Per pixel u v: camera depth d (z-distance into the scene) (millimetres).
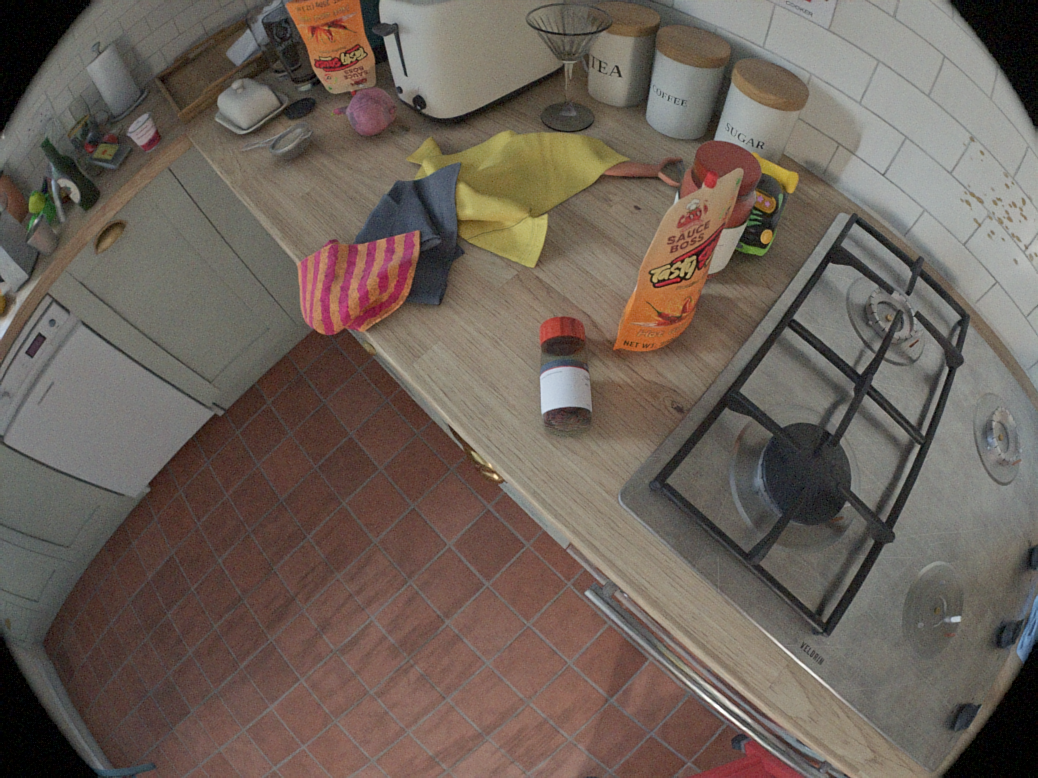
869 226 482
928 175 413
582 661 1116
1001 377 411
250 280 1149
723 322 467
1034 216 283
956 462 378
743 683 328
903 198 469
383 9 493
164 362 1069
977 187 354
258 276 1162
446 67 529
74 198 610
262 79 757
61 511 973
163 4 738
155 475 1379
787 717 309
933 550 345
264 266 1157
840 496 361
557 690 1087
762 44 471
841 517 354
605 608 528
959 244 432
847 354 438
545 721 1054
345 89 666
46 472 864
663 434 424
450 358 467
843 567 354
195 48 858
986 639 286
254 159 634
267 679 1107
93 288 777
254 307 1220
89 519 1092
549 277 499
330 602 1204
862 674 309
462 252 518
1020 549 318
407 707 1080
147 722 1002
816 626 317
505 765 1005
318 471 1366
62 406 840
